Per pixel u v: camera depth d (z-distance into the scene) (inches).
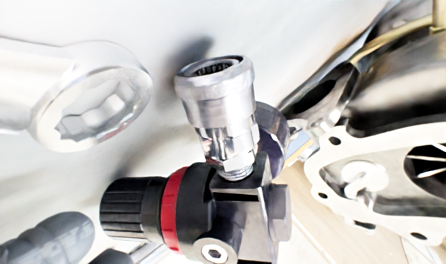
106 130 2.90
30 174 3.20
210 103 3.10
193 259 4.14
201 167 4.31
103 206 4.66
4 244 2.59
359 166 9.25
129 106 2.93
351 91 8.99
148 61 3.02
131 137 4.17
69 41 2.18
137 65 2.44
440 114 7.07
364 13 8.56
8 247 2.52
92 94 2.83
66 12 1.99
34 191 3.54
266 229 3.91
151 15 2.54
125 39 2.55
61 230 2.70
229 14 3.41
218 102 3.09
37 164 3.14
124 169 4.99
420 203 9.12
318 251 42.82
